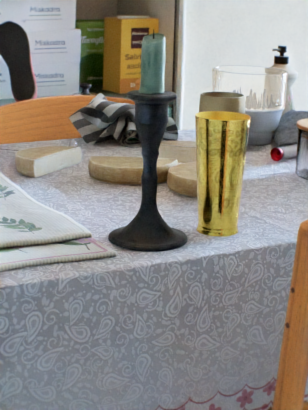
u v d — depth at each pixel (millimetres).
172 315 1044
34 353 964
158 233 1076
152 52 1034
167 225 1096
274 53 3006
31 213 1153
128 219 1190
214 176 1105
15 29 2597
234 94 1644
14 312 941
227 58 2918
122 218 1194
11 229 1101
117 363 1021
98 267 996
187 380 1077
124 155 1574
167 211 1233
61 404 997
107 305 996
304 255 888
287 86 1802
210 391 1100
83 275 974
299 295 902
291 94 1813
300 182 1419
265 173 1472
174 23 2815
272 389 1151
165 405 1070
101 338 1003
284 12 2988
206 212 1124
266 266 1096
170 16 2832
